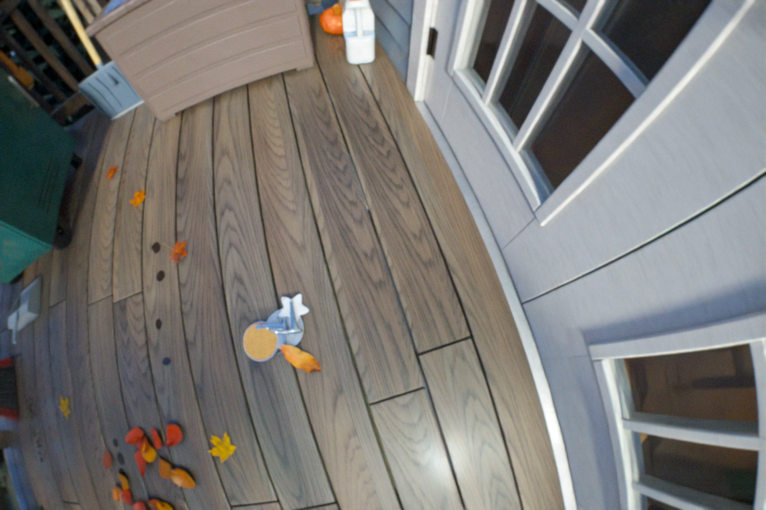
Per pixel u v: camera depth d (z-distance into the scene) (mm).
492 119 578
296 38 815
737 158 140
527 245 626
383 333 720
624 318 384
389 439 656
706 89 142
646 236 306
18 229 511
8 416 541
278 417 667
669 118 207
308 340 715
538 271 611
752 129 109
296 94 927
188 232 791
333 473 634
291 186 823
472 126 677
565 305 542
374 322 727
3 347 673
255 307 735
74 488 563
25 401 627
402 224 791
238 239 783
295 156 851
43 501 516
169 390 675
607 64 257
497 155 621
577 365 539
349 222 793
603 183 356
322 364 701
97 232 801
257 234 786
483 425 662
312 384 689
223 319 727
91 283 752
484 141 652
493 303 738
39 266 772
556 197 469
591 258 434
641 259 325
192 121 912
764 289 140
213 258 769
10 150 438
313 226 790
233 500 606
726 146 148
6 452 542
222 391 680
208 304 736
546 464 630
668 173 240
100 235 797
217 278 754
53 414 626
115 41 502
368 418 669
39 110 545
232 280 753
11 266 599
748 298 163
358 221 793
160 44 609
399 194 815
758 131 103
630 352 373
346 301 739
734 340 183
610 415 438
